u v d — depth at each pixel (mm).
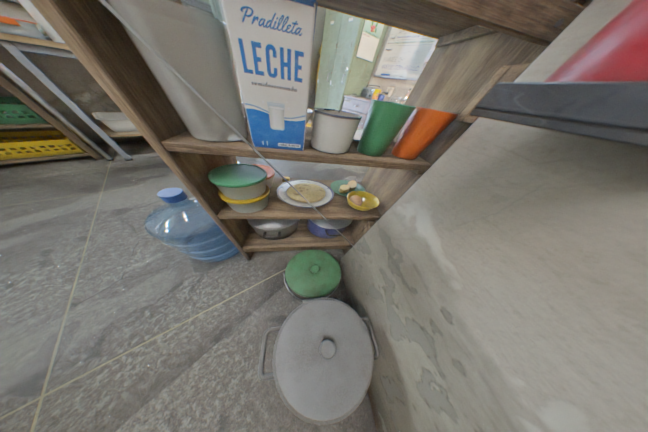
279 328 381
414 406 302
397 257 370
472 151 223
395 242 381
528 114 88
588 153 134
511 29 163
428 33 303
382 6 240
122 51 176
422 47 1481
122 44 175
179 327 533
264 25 153
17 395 391
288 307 625
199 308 582
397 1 222
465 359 219
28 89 872
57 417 375
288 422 414
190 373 457
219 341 519
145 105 205
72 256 664
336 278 581
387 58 1732
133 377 437
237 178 348
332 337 347
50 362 438
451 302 242
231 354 499
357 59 1701
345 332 359
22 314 505
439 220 268
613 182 123
